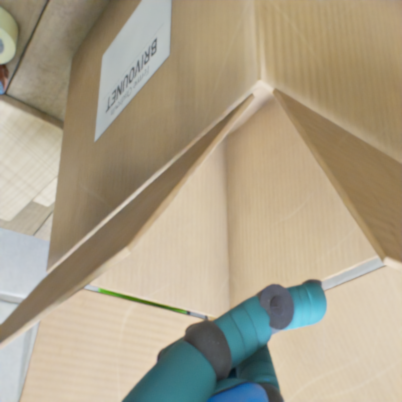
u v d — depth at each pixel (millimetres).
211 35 322
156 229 571
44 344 490
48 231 921
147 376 202
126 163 385
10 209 827
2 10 515
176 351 208
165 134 344
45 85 609
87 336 511
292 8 310
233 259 615
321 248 505
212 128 286
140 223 211
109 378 528
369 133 321
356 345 490
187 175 222
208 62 318
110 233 284
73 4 513
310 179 539
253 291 573
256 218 597
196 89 322
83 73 523
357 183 235
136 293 532
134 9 444
